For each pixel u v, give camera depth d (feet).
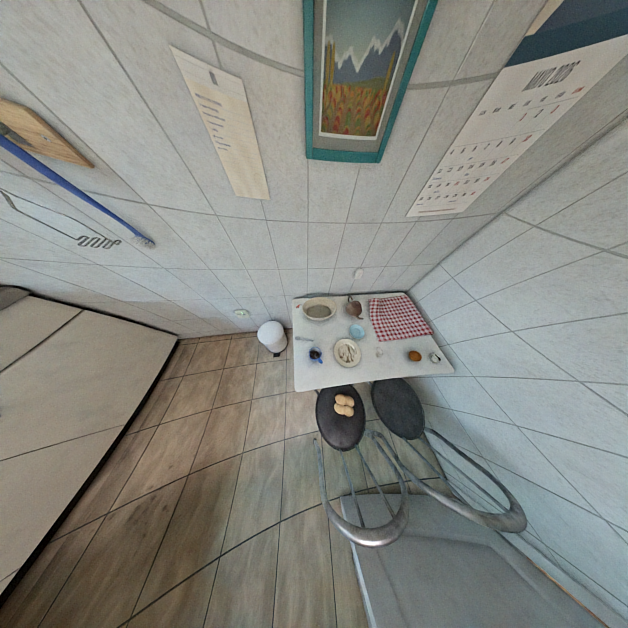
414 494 3.968
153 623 3.239
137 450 4.000
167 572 3.377
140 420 4.244
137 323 4.111
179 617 3.245
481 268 2.887
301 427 4.268
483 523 2.103
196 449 3.983
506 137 1.929
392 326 3.565
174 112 1.459
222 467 3.852
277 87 1.385
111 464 3.923
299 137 1.561
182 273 2.807
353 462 4.046
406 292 4.556
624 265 2.059
